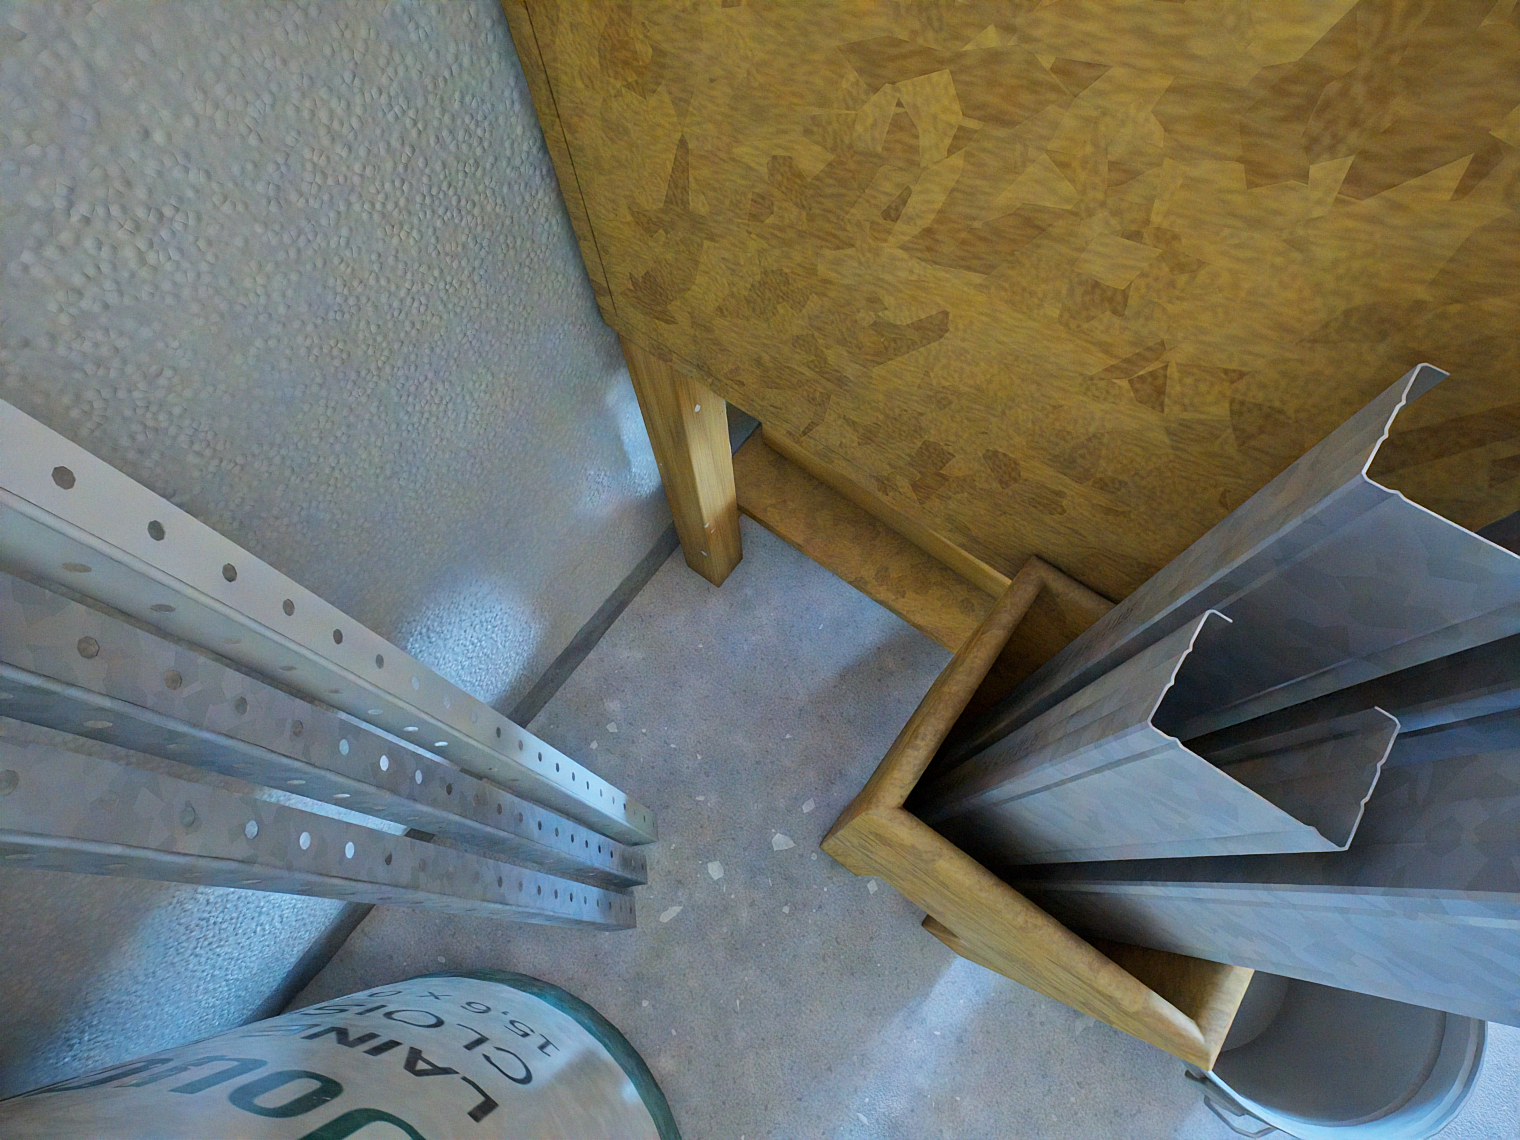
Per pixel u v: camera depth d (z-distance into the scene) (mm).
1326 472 178
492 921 726
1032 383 292
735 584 852
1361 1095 561
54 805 226
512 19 314
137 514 239
